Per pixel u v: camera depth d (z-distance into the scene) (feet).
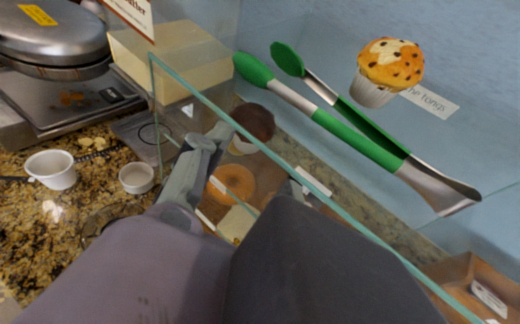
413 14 1.434
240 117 1.155
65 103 2.279
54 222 1.808
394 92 0.956
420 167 0.813
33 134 2.011
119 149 2.273
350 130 0.802
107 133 2.351
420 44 1.475
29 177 1.939
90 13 2.145
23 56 1.822
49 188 1.938
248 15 2.089
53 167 1.968
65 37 1.882
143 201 2.036
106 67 2.147
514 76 1.331
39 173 1.885
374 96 0.984
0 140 1.891
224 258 0.183
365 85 0.974
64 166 1.995
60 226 1.800
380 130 0.842
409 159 0.828
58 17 1.989
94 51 1.982
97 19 2.124
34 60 1.843
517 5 1.227
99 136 2.311
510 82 1.348
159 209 0.205
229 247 0.221
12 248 1.677
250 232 0.165
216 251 0.185
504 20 1.265
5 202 1.825
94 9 2.652
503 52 1.312
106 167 2.142
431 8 1.381
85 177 2.049
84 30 1.983
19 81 2.314
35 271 1.629
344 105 0.926
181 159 0.339
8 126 1.865
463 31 1.353
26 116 2.082
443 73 1.477
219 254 0.184
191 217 0.217
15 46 1.780
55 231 1.776
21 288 1.572
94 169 2.107
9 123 1.868
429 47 1.458
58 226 1.798
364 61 0.932
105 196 1.992
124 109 2.454
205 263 0.170
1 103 1.952
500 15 1.265
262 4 1.962
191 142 0.360
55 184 1.865
